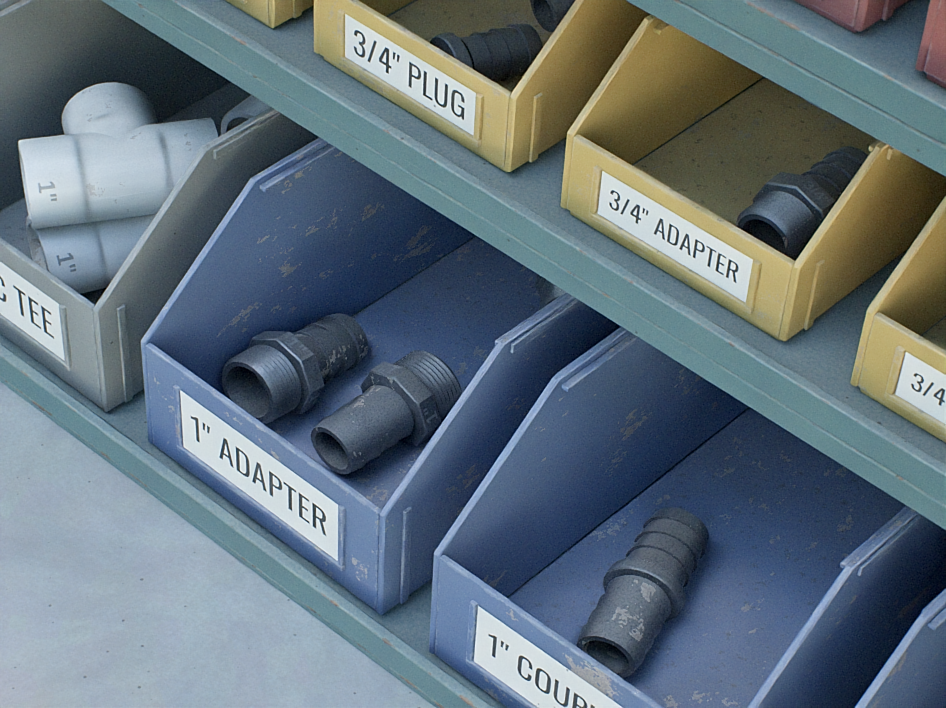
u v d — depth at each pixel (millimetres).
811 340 895
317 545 1034
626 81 914
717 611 1038
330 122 971
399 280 1168
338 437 1059
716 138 966
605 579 1026
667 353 901
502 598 956
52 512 1073
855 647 957
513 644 966
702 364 890
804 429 870
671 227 896
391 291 1173
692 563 1033
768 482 1091
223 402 1025
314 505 1017
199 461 1066
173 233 1067
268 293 1093
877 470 855
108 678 1011
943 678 947
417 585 1038
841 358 889
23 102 1165
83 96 1140
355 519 1000
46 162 1105
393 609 1037
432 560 1035
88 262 1132
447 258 1184
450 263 1182
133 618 1034
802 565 1058
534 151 949
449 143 964
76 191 1107
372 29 959
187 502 1061
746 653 1023
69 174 1105
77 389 1113
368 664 1021
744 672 1016
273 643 1027
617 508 1074
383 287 1161
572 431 998
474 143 950
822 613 903
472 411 987
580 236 929
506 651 973
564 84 940
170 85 1238
